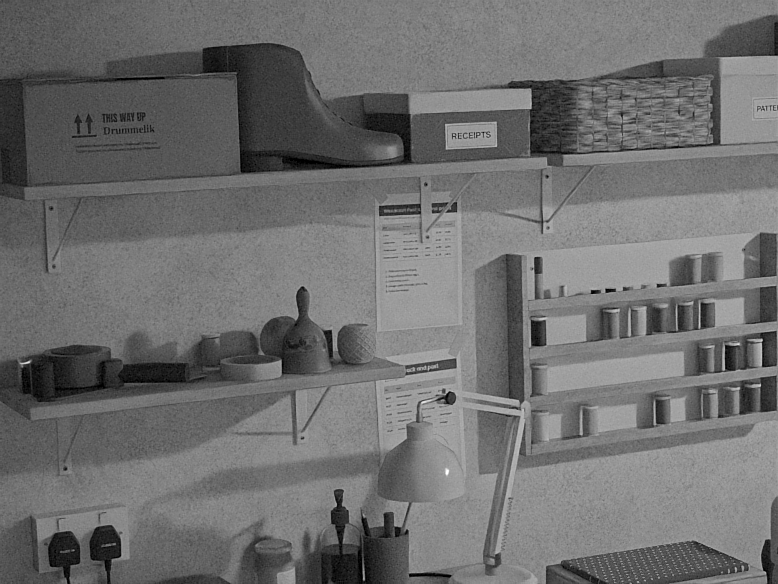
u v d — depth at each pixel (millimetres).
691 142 2965
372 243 2950
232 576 2900
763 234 3288
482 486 3094
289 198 2875
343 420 2960
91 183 2481
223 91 2561
